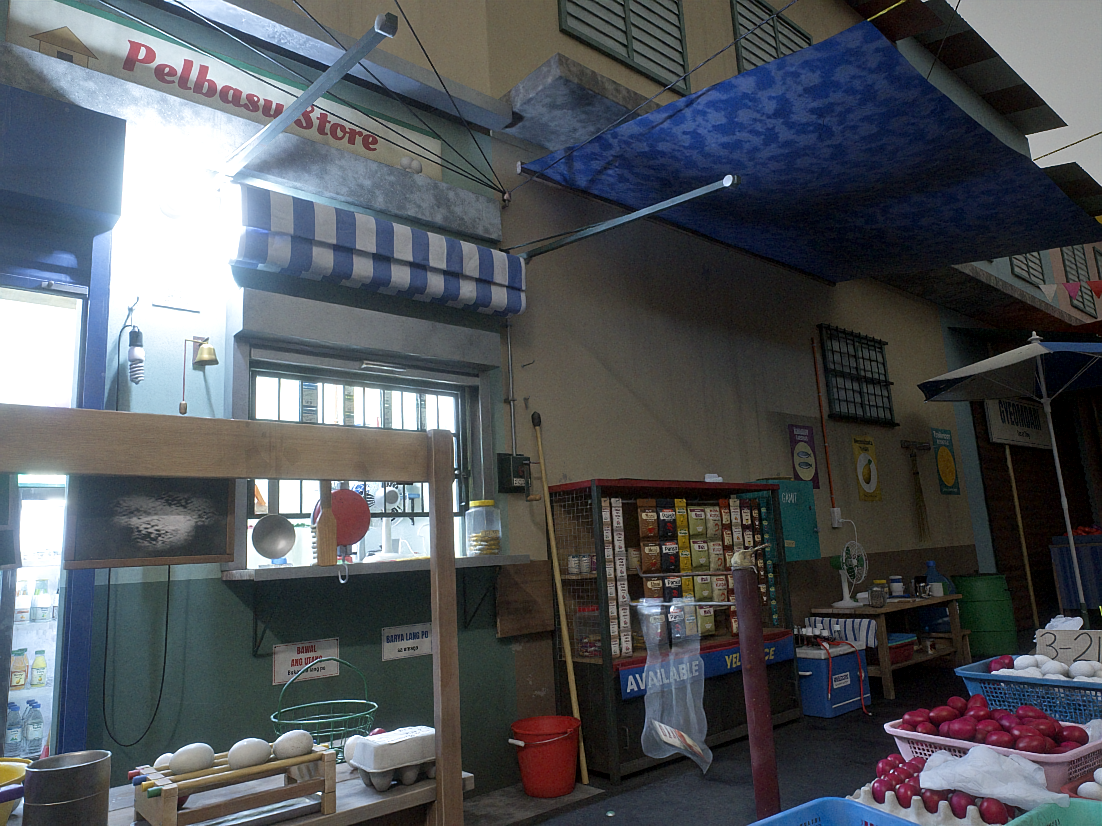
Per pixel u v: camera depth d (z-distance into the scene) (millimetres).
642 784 3009
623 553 3311
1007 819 1341
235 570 2411
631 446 3912
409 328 2951
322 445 1239
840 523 5061
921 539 5871
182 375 2538
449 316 3301
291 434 1208
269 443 1182
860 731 3639
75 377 2366
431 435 1358
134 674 2295
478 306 3295
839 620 4449
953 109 2821
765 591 3927
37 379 4066
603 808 2754
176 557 1113
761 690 1882
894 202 3865
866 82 2665
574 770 2973
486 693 3087
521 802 2869
